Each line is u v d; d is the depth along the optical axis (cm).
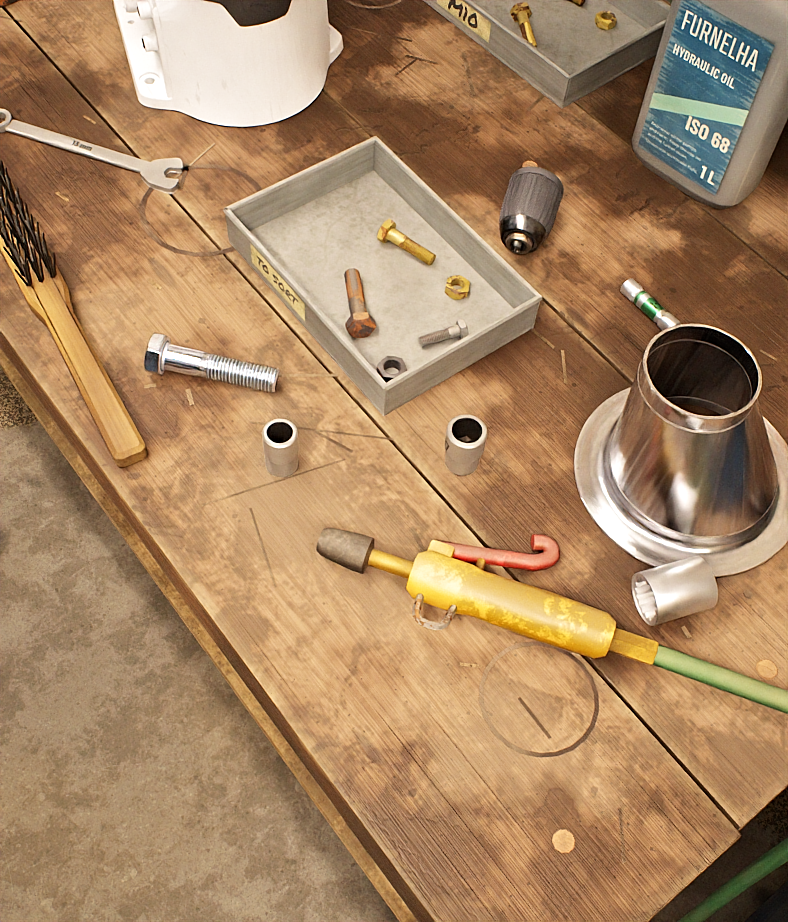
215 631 69.4
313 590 69.5
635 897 60.8
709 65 80.7
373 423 76.6
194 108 91.0
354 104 93.8
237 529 71.5
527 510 73.6
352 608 69.0
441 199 83.5
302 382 78.1
